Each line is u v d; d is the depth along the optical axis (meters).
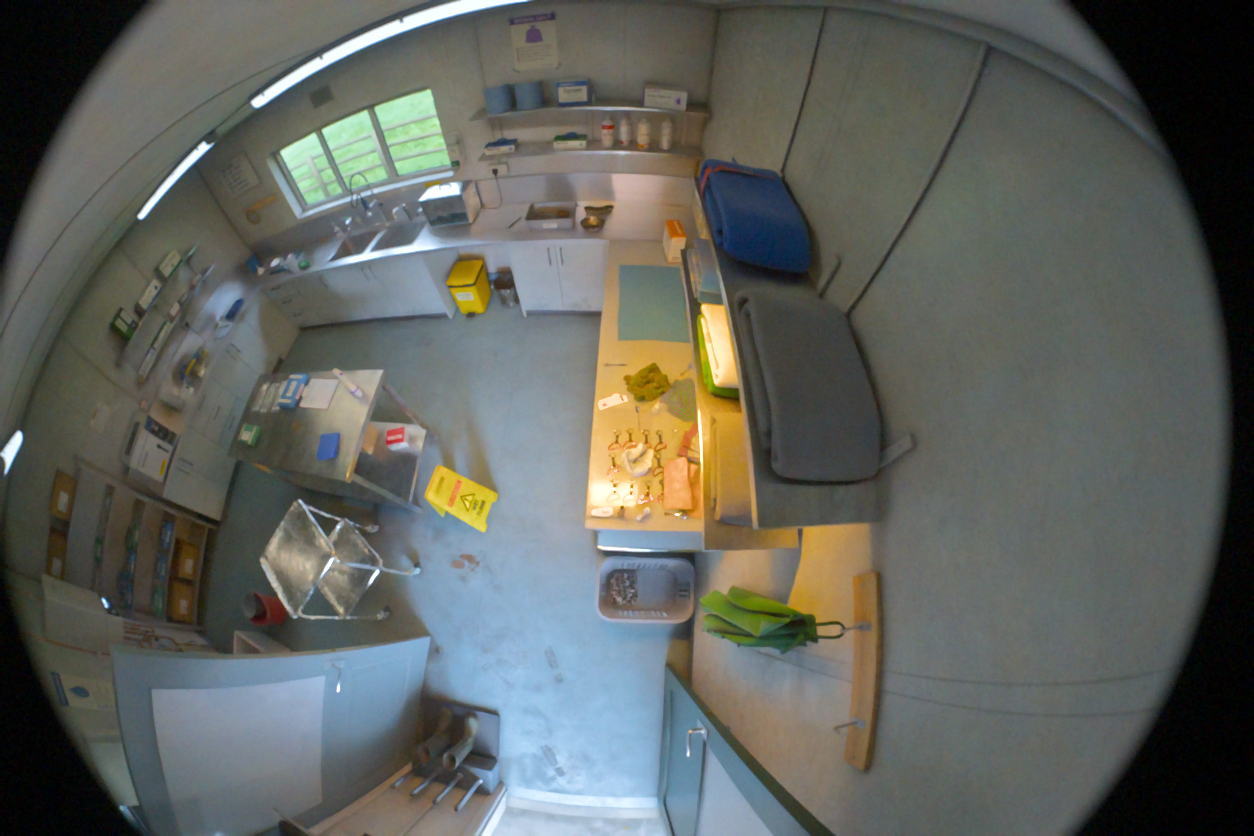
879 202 0.506
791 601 0.864
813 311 0.638
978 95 0.156
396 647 1.521
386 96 1.532
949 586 0.341
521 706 1.750
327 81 1.234
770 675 0.873
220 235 1.981
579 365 2.895
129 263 0.862
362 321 3.215
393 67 1.329
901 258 0.480
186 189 1.249
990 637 0.227
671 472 1.521
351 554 1.746
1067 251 0.129
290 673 0.750
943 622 0.330
